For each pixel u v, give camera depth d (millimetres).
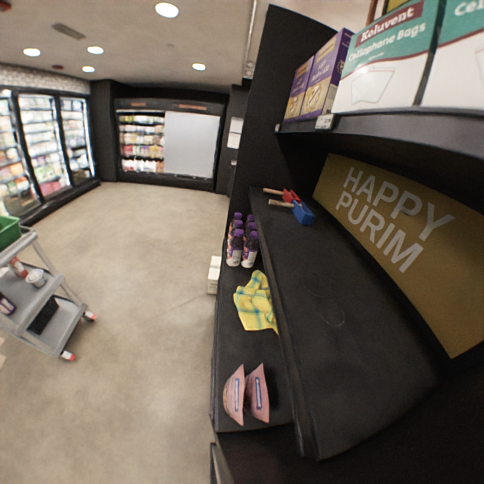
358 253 449
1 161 883
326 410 122
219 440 190
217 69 1877
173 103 2627
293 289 284
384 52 122
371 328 227
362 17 550
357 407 122
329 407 125
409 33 78
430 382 130
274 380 382
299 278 312
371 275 364
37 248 523
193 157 3368
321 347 194
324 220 616
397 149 175
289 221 530
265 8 752
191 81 2541
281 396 343
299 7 666
